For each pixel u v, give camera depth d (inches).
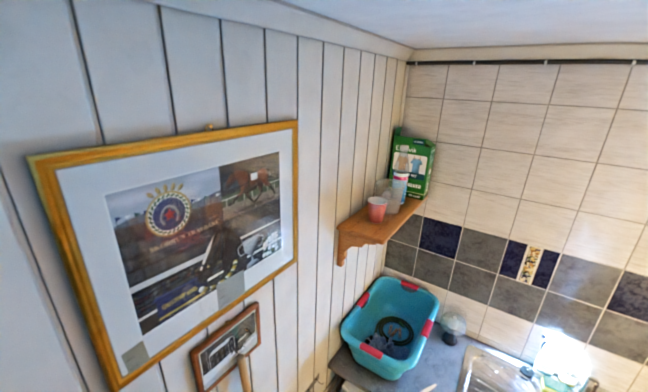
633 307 44.09
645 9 20.97
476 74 47.77
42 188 14.49
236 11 21.35
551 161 45.16
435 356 56.97
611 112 39.64
